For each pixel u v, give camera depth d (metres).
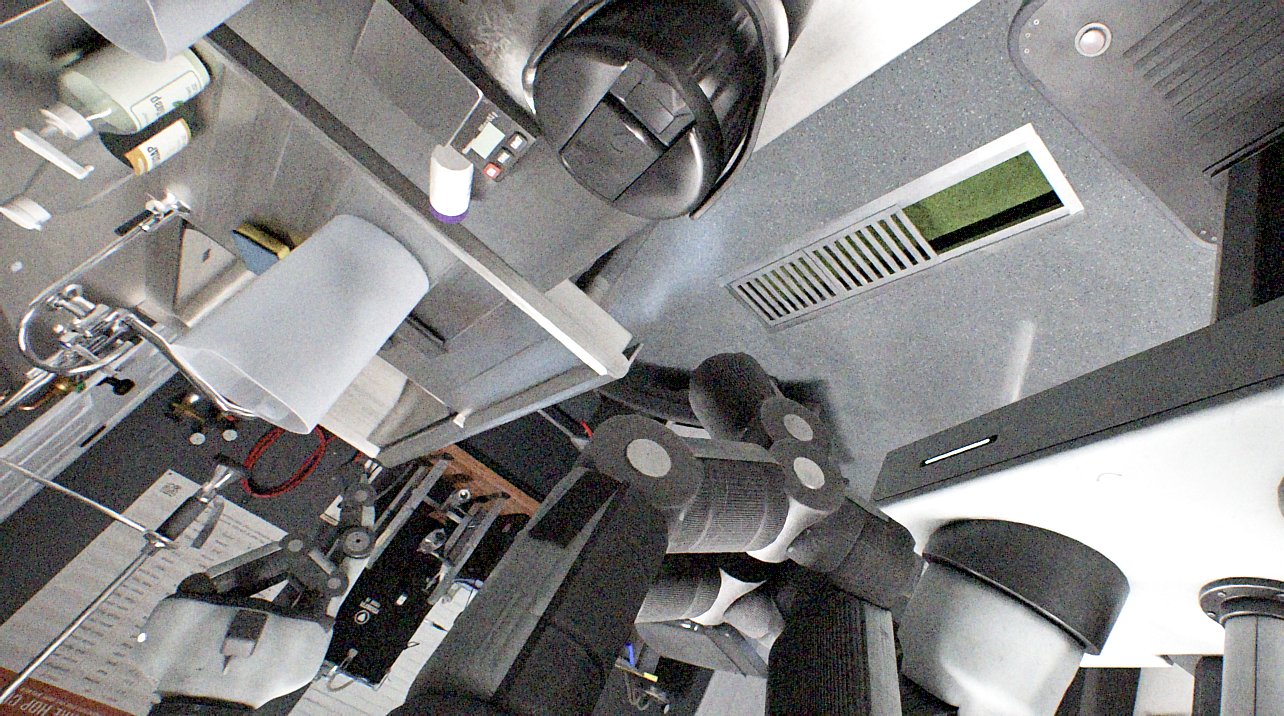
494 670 0.094
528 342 1.021
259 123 0.844
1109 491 0.501
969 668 0.557
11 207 0.780
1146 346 1.730
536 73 0.323
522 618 0.101
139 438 2.836
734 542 0.150
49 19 0.665
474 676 0.093
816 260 1.936
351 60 0.622
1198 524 0.491
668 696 3.713
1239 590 0.522
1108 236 1.533
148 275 1.443
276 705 2.969
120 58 0.734
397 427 1.837
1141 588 0.588
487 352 1.103
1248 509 0.458
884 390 2.294
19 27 0.645
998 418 0.586
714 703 4.347
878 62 0.460
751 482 0.149
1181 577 0.552
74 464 2.709
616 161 0.345
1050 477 0.515
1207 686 0.629
